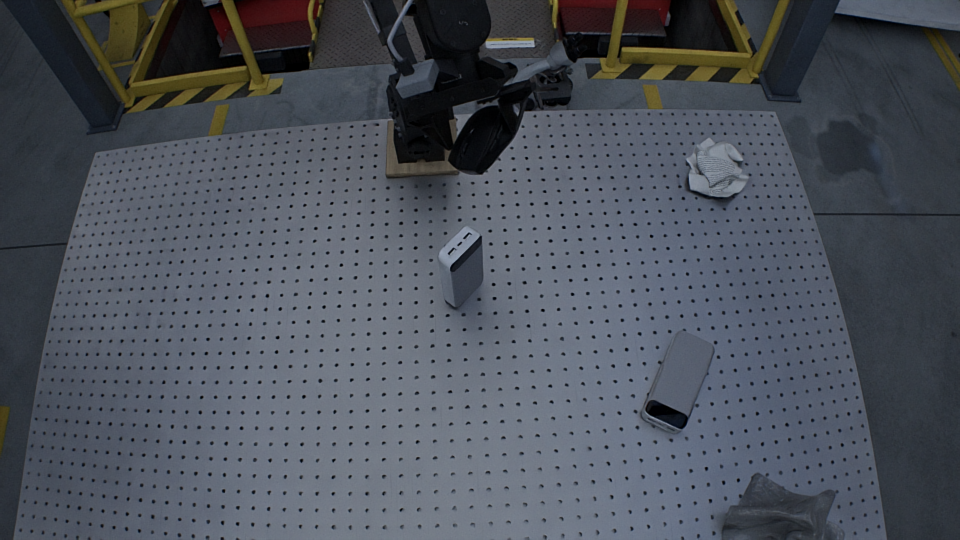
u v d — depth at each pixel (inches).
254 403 36.31
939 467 64.56
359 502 33.59
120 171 45.10
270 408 36.17
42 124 95.16
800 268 39.84
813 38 80.76
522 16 101.68
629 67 95.73
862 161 87.34
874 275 77.93
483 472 34.34
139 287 40.08
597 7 120.34
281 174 44.11
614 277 39.97
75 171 89.36
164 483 33.85
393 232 41.63
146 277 40.43
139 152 45.75
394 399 36.40
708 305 38.76
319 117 91.90
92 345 38.05
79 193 87.18
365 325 38.60
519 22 100.94
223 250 41.28
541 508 33.32
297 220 42.24
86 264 41.04
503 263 40.42
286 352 37.83
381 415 35.96
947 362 71.24
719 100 92.61
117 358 37.63
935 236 80.79
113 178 44.65
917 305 75.51
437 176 43.66
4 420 69.73
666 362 35.97
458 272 35.23
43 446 34.81
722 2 101.81
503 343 37.91
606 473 34.12
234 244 41.48
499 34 99.54
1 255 82.29
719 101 92.51
